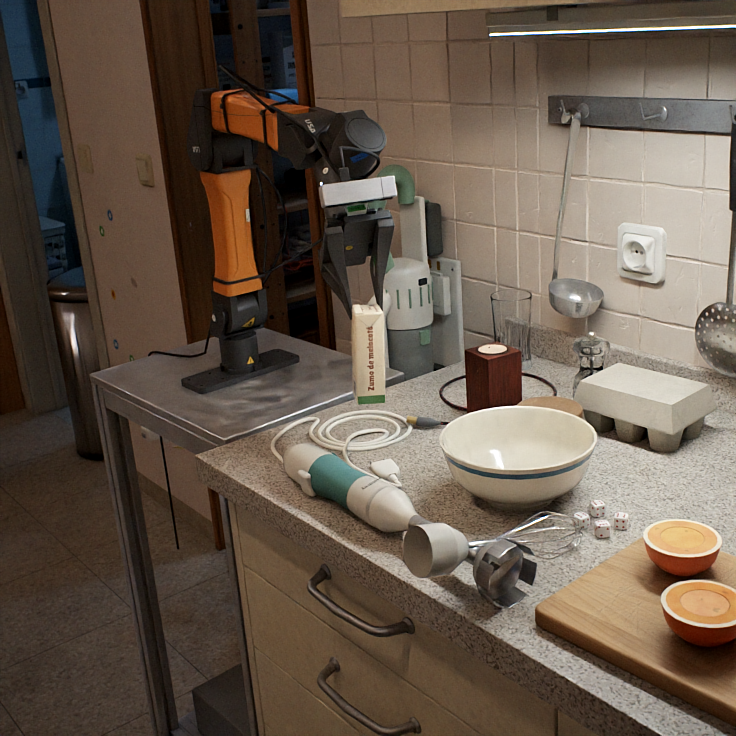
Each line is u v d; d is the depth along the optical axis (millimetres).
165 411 1530
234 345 1619
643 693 842
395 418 1442
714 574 972
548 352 1628
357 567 1099
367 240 1259
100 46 2677
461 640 978
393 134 1820
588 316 1569
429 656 1107
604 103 1416
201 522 2994
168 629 2551
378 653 1194
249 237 1561
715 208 1337
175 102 2504
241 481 1279
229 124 1436
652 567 992
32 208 3840
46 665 2441
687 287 1406
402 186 1710
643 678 854
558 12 1113
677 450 1280
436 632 1083
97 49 2697
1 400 4058
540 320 1654
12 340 4029
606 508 1148
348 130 1219
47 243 5082
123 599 2699
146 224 2747
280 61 2819
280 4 2820
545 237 1594
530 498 1107
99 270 3104
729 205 1270
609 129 1439
